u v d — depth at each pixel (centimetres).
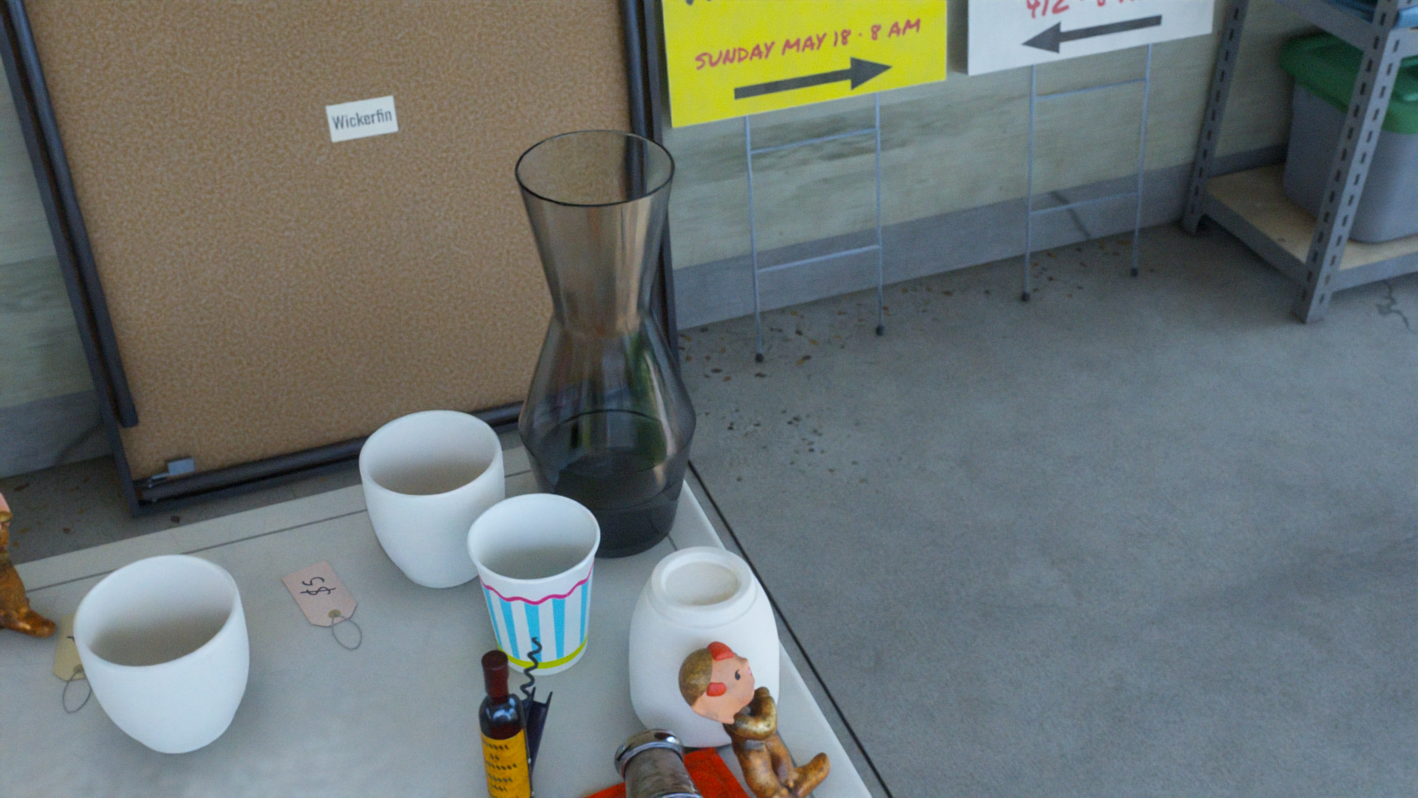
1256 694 190.1
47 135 190.4
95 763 89.3
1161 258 273.4
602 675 94.7
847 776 88.3
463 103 210.1
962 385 242.7
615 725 91.5
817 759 87.2
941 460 227.5
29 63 186.1
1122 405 238.3
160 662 92.8
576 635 93.7
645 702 89.4
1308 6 239.2
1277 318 257.8
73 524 216.5
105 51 190.7
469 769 88.8
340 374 220.8
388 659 95.8
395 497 94.3
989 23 237.1
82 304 200.9
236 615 86.2
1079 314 259.0
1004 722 186.6
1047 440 231.3
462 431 101.4
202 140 199.6
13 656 96.1
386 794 87.4
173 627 92.4
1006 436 232.1
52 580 101.7
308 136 204.4
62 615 98.9
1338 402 238.8
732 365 247.3
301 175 206.3
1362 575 207.3
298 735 90.9
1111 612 201.8
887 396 240.4
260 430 220.1
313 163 206.2
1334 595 204.2
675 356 237.2
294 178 206.1
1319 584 205.9
